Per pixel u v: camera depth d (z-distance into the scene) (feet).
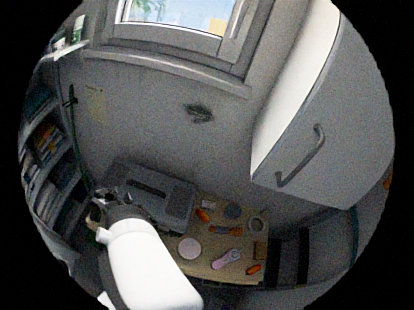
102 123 2.250
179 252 1.746
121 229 0.483
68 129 2.536
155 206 1.752
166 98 1.704
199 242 2.089
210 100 1.605
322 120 0.677
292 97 0.854
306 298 1.233
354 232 1.248
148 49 1.489
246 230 2.397
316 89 0.604
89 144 2.807
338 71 0.490
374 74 0.357
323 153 0.800
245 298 3.037
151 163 2.581
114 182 1.776
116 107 1.956
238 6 0.984
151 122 1.987
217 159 2.140
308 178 0.961
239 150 1.947
